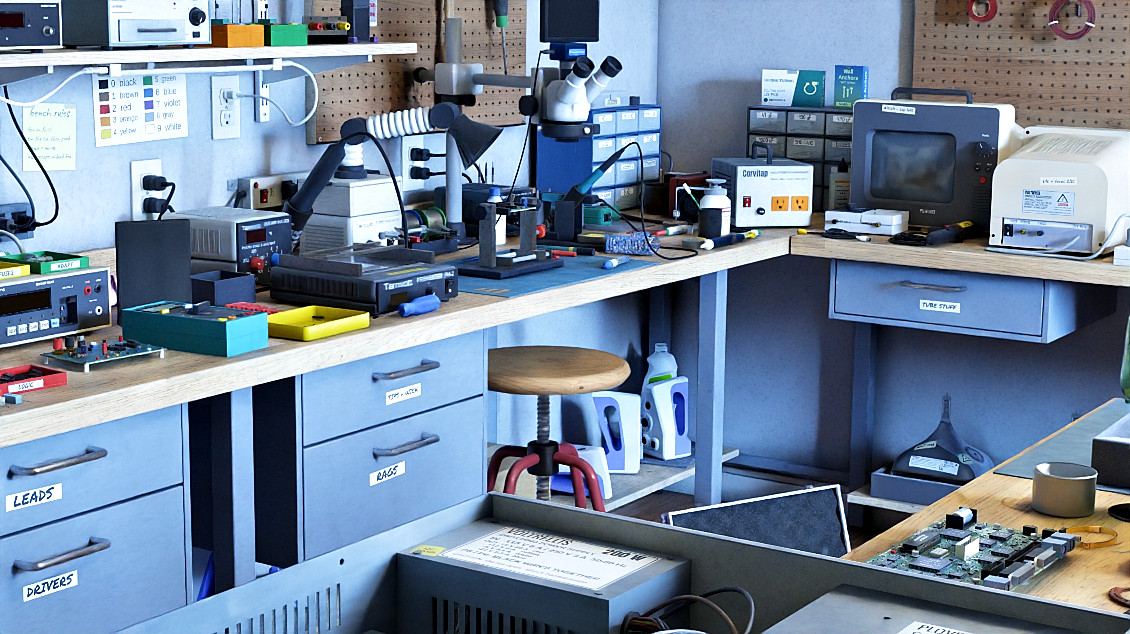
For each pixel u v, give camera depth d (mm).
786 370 4510
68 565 2273
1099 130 3672
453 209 3604
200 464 2727
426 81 3772
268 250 3065
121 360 2444
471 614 991
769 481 4564
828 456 4478
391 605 1017
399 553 1014
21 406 2170
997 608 920
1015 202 3578
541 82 3399
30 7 2549
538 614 965
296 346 2554
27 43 2551
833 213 3847
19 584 2211
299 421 2612
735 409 4606
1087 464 2027
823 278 4419
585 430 4491
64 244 3046
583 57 3290
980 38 4090
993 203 3603
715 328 3647
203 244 3032
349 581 983
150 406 2314
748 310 4546
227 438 2509
